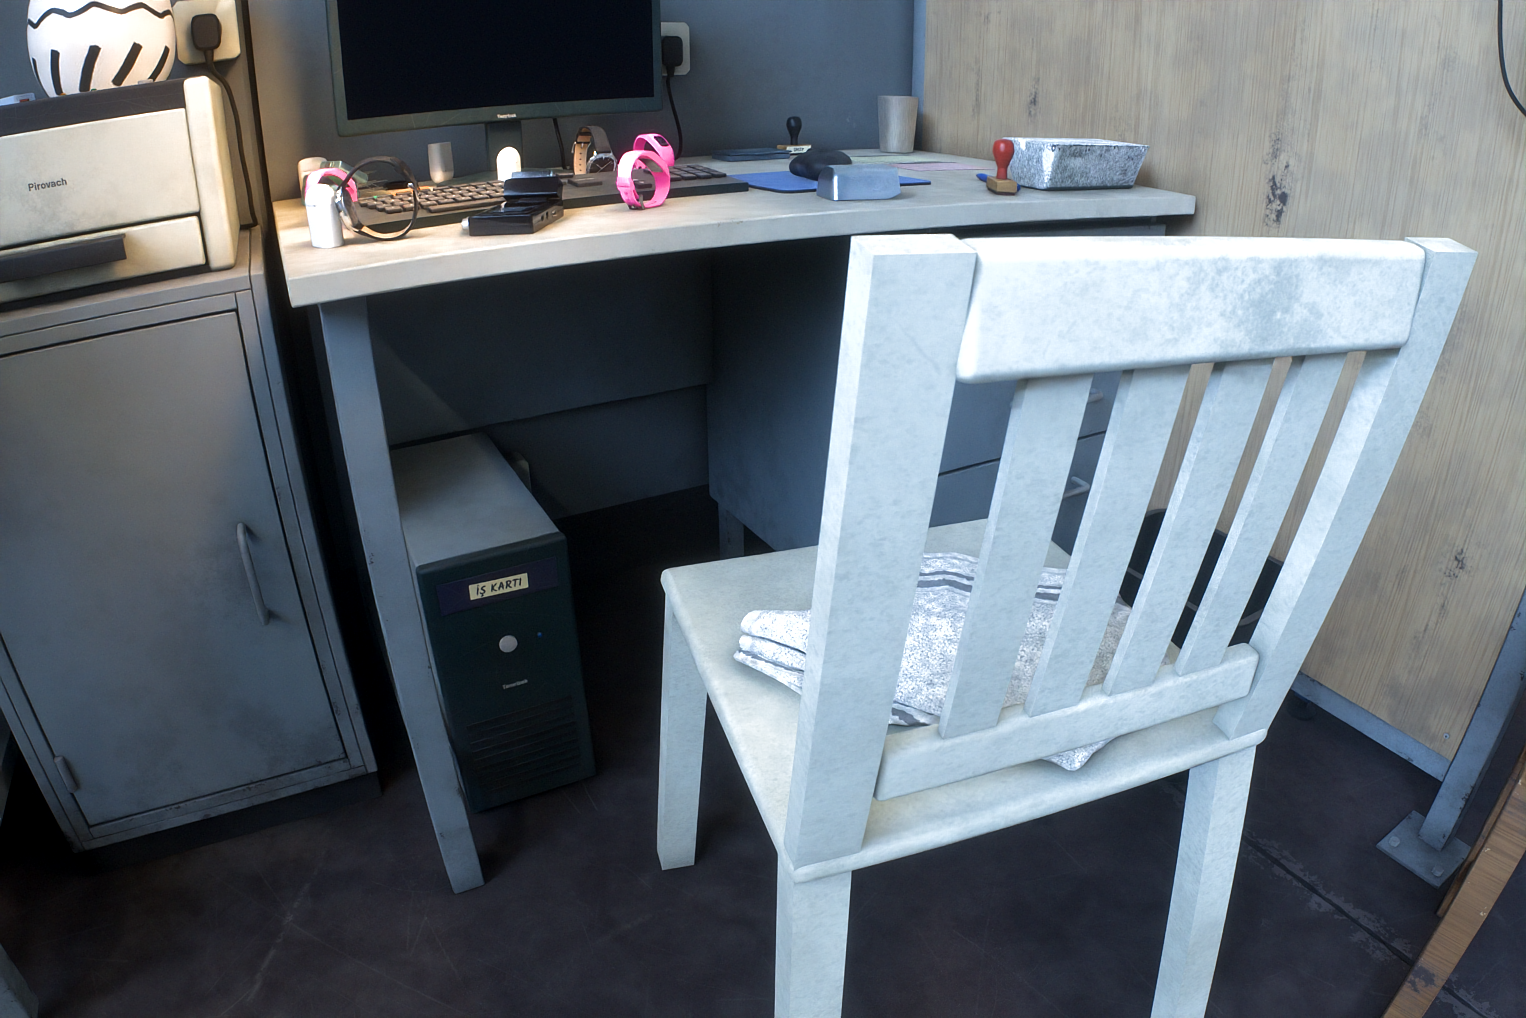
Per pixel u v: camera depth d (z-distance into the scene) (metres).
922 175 1.248
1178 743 0.649
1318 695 1.194
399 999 0.909
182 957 0.926
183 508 0.920
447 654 1.056
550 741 1.176
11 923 0.932
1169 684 0.584
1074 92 1.341
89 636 0.909
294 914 1.003
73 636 0.899
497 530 1.095
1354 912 0.980
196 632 0.974
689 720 0.965
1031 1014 0.900
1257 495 0.504
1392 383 0.479
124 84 0.885
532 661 1.119
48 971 0.879
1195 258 0.388
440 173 1.242
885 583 0.438
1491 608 0.942
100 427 0.844
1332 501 0.532
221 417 0.908
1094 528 0.473
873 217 0.938
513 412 1.470
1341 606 1.133
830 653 0.454
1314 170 1.032
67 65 0.837
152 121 0.803
